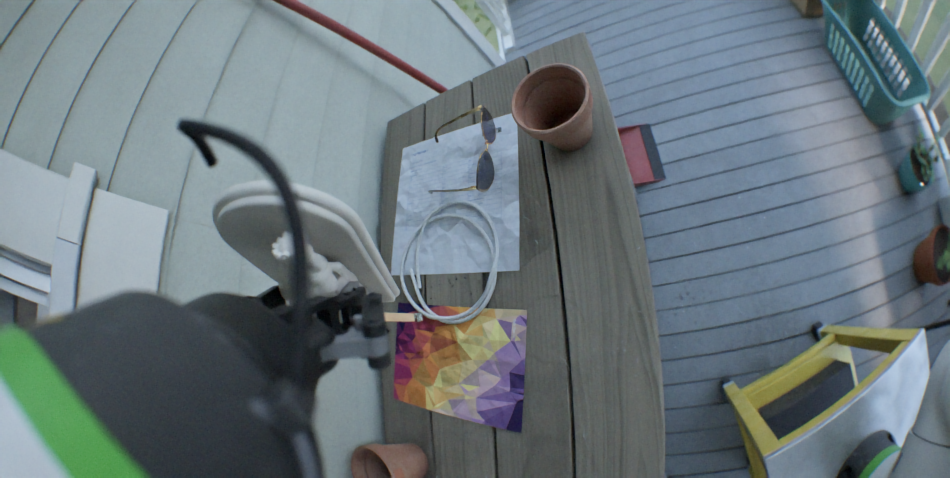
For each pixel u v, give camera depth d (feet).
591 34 4.516
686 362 2.923
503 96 1.731
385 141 2.347
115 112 0.809
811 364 1.720
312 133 1.784
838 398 1.283
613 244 1.242
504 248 1.505
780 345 2.385
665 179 3.517
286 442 0.215
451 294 1.606
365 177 2.119
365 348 0.480
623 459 0.991
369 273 0.868
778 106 2.830
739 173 3.028
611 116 1.365
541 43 5.007
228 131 0.259
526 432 1.226
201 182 1.185
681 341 3.015
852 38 1.629
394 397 1.643
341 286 0.762
